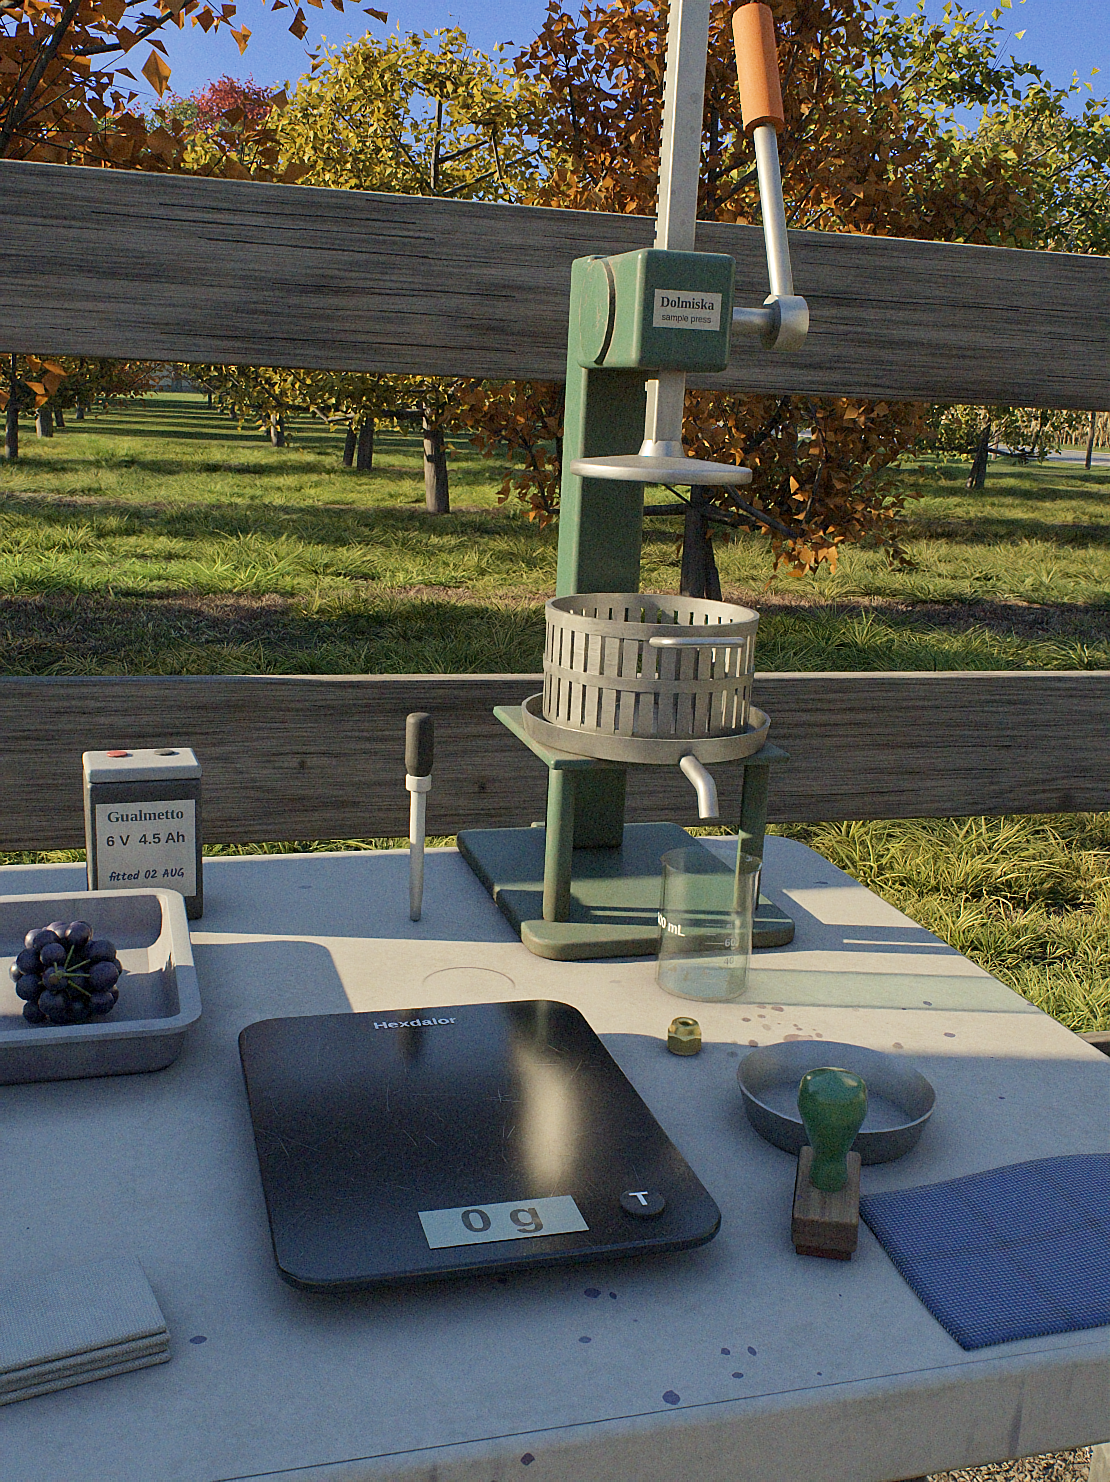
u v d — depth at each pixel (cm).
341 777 120.4
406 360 113.7
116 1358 47.3
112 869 84.7
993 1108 68.5
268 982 78.8
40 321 105.9
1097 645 690.0
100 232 105.6
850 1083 56.2
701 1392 47.9
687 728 83.4
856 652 622.3
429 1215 54.1
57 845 115.4
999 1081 71.3
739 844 89.4
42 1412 45.6
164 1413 45.8
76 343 106.9
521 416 689.3
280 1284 52.6
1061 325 128.5
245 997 76.8
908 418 700.0
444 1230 53.2
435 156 1178.7
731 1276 54.4
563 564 97.3
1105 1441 52.3
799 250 120.3
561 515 97.5
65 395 1578.7
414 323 113.2
